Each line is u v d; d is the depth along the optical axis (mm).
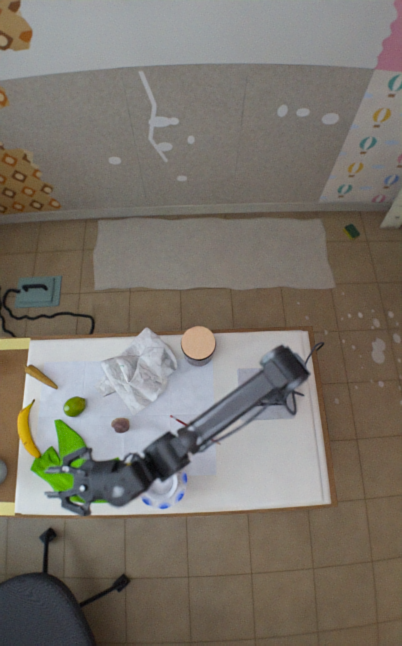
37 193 2045
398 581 1587
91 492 678
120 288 2112
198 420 658
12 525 1674
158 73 1410
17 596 1130
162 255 2191
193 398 1101
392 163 1919
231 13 1188
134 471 591
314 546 1653
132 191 2085
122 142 1745
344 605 1557
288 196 2181
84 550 1643
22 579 1154
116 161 1861
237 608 1560
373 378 1936
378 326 2040
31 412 1084
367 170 1975
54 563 1619
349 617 1537
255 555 1642
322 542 1659
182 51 1324
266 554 1643
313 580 1600
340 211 2314
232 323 2043
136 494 599
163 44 1293
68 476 991
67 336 1169
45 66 1335
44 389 1108
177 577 1608
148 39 1270
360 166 1946
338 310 2073
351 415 1868
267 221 2280
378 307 2081
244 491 1011
